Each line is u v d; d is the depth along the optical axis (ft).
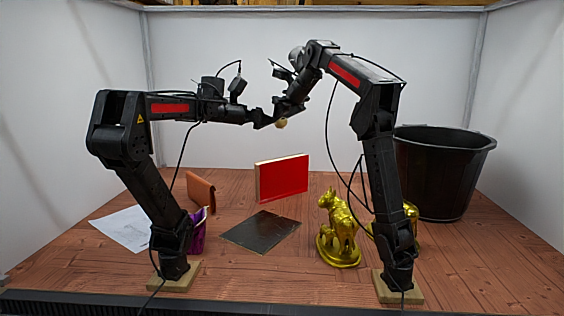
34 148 2.653
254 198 3.812
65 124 2.992
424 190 3.144
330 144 4.668
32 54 2.608
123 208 3.515
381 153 2.146
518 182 3.337
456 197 3.102
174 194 3.902
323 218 3.338
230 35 4.314
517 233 3.071
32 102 2.622
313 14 4.175
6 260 2.422
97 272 2.444
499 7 3.709
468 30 4.114
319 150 4.705
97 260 2.591
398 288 2.129
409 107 4.444
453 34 4.139
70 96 3.045
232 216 3.361
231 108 2.733
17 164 2.498
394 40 4.205
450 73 4.281
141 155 1.733
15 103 2.467
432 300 2.190
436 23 4.114
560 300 2.193
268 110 4.579
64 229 3.012
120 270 2.471
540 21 3.070
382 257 2.176
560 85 2.807
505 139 3.577
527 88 3.235
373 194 2.234
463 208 3.219
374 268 2.530
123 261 2.583
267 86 4.482
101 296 2.207
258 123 2.731
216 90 2.603
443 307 2.127
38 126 2.688
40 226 2.734
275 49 4.331
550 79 2.926
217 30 4.306
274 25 4.243
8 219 2.432
